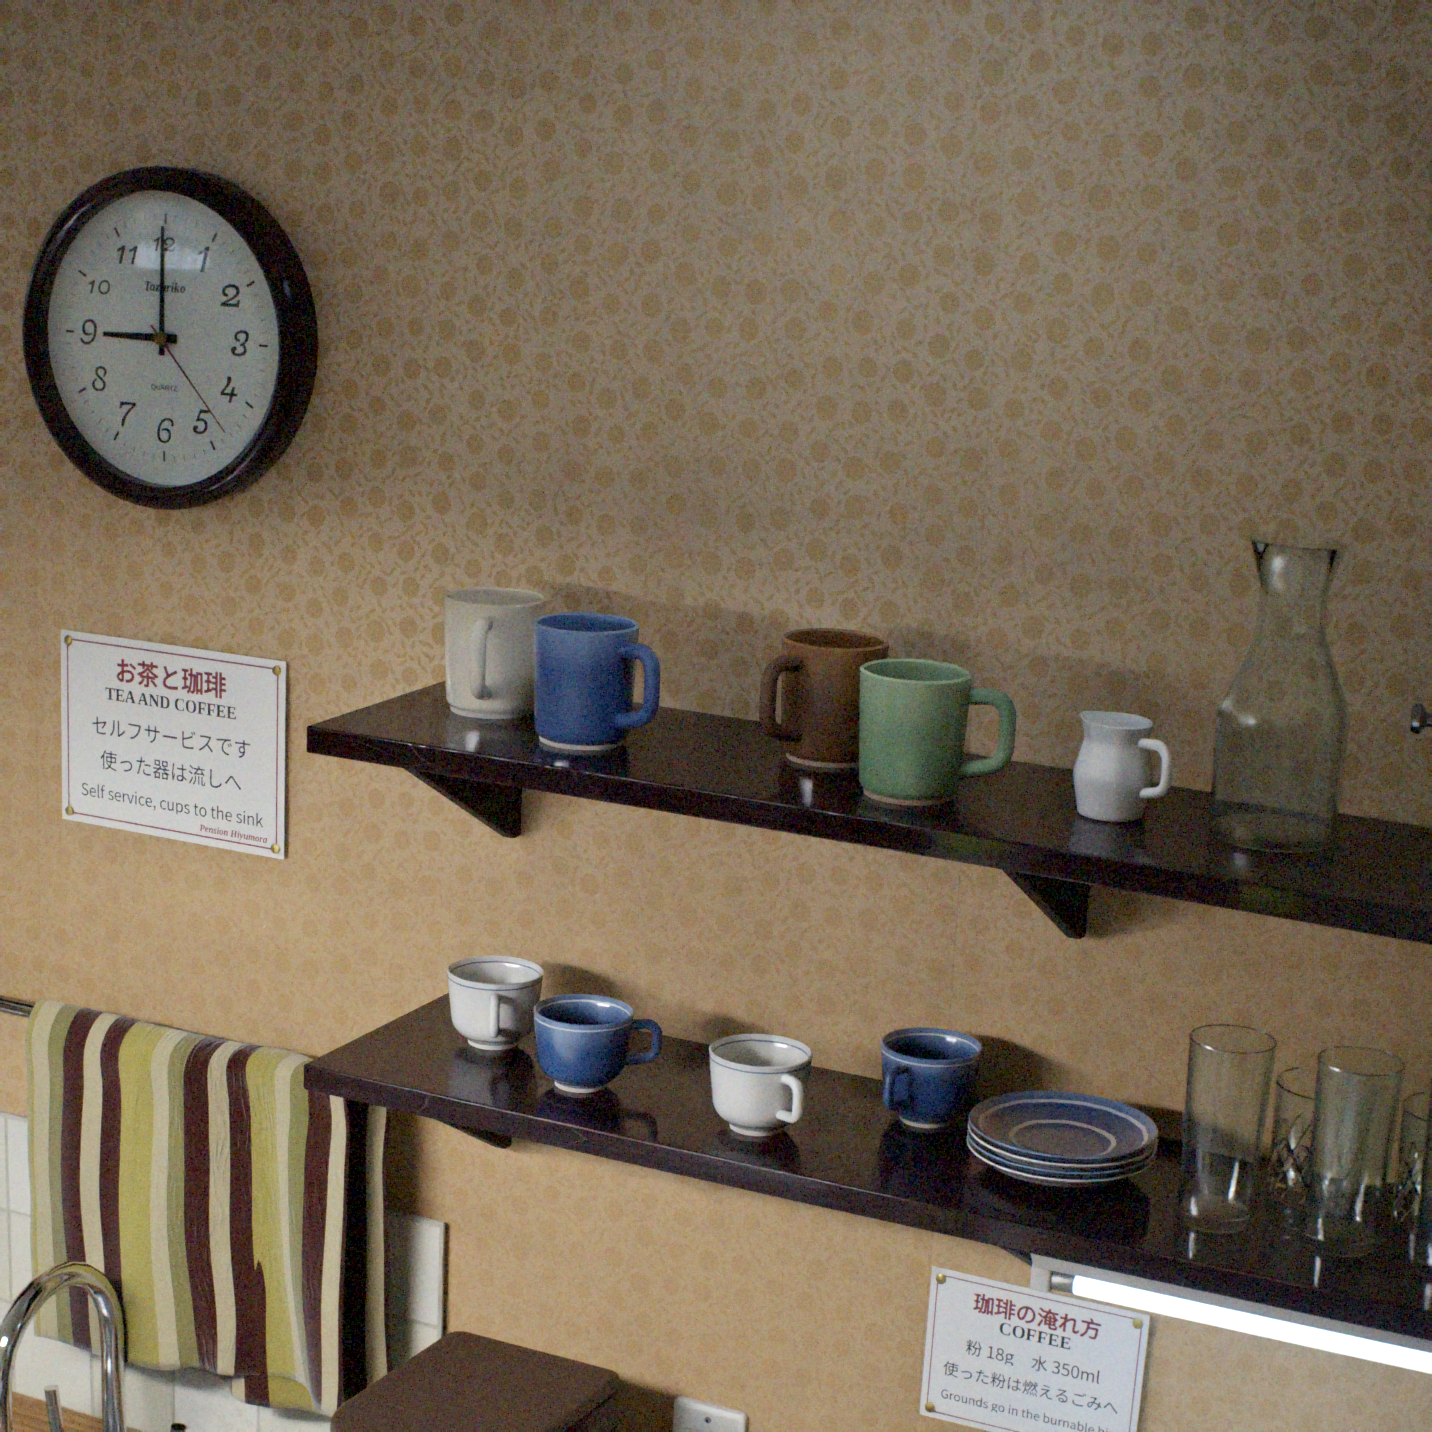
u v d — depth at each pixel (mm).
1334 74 2073
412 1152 2713
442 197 2459
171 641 2707
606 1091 2406
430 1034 2527
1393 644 2159
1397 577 2145
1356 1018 2244
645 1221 2608
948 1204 2193
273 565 2632
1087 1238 2138
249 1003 2764
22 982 2895
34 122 2643
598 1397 2518
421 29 2429
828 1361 2551
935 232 2256
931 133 2237
